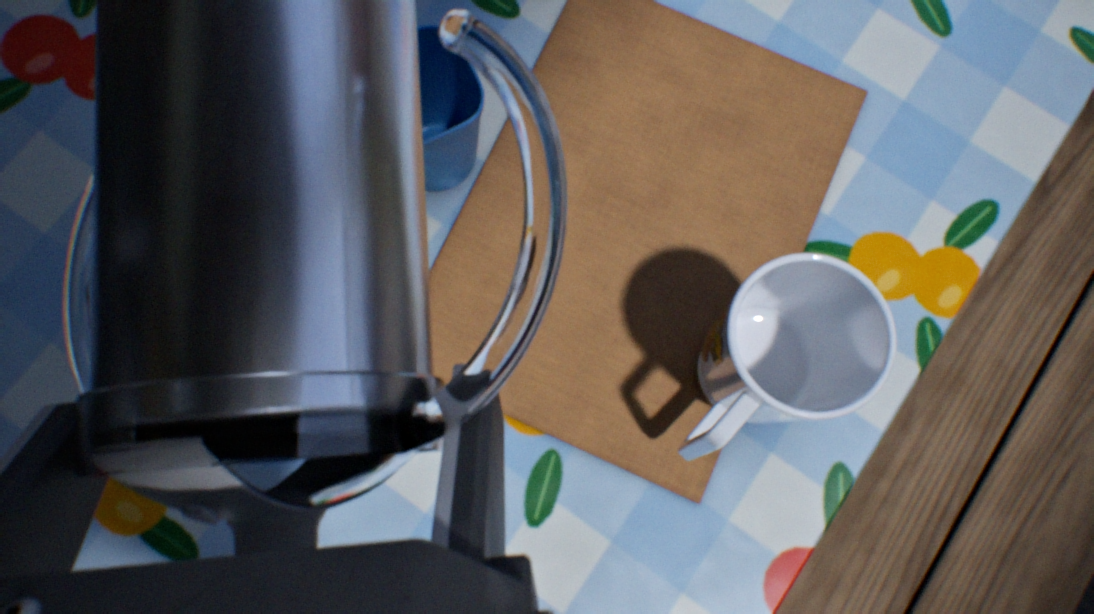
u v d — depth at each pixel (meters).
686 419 0.510
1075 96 0.567
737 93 0.556
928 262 0.539
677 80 0.557
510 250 0.529
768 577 0.495
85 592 0.125
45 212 0.531
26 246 0.526
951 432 0.818
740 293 0.395
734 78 0.559
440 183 0.518
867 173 0.551
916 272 0.538
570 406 0.509
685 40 0.564
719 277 0.529
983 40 0.574
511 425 0.510
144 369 0.159
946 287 0.536
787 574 0.496
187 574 0.126
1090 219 0.869
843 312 0.431
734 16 0.573
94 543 0.489
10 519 0.161
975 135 0.559
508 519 0.498
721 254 0.532
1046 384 0.830
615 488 0.504
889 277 0.536
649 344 0.519
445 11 0.568
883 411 0.518
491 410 0.173
